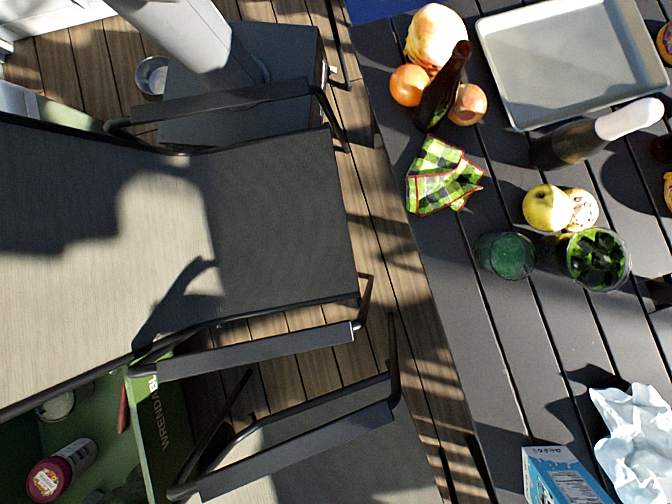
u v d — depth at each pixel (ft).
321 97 2.497
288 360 4.075
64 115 3.671
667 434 1.781
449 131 2.058
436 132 2.055
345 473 2.719
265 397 4.019
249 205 3.002
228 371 4.043
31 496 2.875
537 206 1.767
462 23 1.970
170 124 3.420
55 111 3.569
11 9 4.070
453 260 1.955
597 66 2.135
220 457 2.459
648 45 2.094
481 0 2.180
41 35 4.547
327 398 2.744
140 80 4.353
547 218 1.762
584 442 1.842
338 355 4.098
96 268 2.105
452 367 4.112
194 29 2.278
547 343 1.906
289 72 3.526
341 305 4.177
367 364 4.092
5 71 4.467
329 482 2.721
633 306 1.945
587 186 2.033
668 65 2.152
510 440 1.834
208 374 4.032
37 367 1.717
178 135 3.407
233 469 1.988
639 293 1.961
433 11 1.907
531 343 1.904
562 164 1.774
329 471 2.728
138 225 2.454
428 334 4.157
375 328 4.149
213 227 2.994
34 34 4.479
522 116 2.079
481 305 1.925
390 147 2.035
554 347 1.923
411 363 4.106
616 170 2.051
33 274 1.789
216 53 2.593
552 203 1.737
